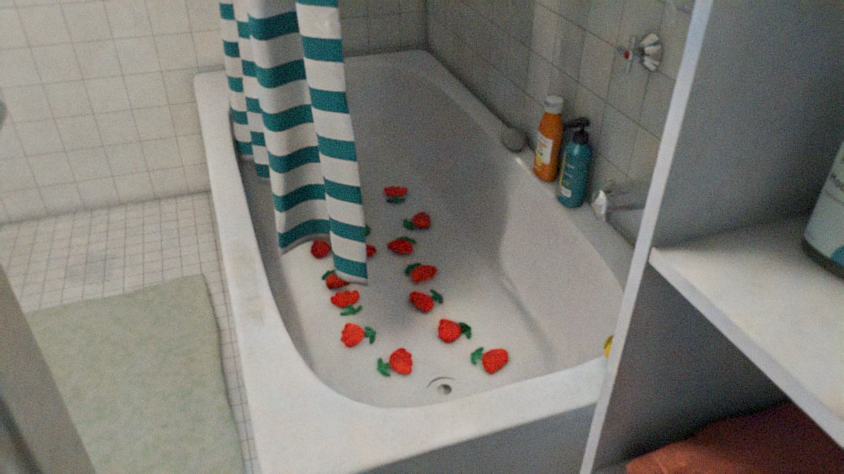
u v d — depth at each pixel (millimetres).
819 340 528
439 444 883
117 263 1889
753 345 528
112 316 1691
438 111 1950
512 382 1363
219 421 1417
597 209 1131
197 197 2192
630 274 667
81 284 1809
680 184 596
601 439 800
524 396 954
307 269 1672
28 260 1896
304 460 860
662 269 622
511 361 1414
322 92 1135
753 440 825
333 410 929
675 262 612
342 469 849
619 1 1175
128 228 2036
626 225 1283
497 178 1649
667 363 756
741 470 786
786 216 677
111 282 1818
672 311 702
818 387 486
